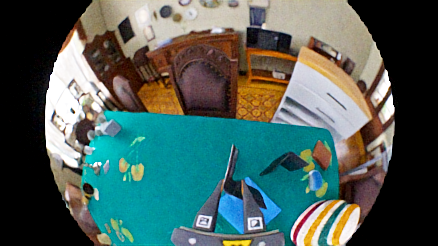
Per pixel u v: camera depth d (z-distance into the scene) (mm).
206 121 417
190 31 1194
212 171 306
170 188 277
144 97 1921
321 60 422
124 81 530
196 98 587
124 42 1138
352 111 252
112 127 398
